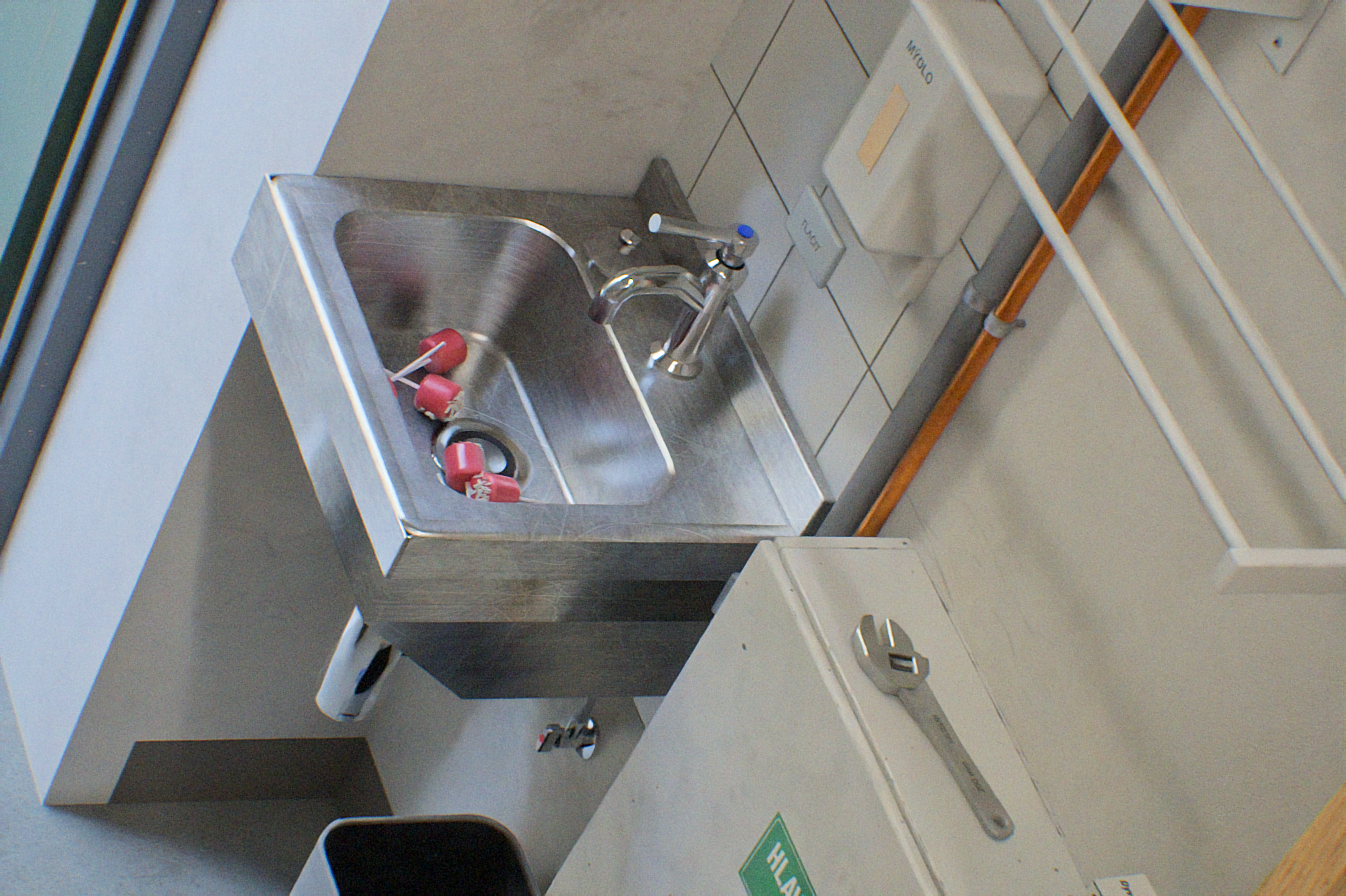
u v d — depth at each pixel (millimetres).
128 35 2953
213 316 2886
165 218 2989
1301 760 2136
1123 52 2261
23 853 3179
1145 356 2287
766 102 2702
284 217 2647
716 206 2765
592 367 2729
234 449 2936
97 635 3109
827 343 2616
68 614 3177
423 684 3226
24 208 3189
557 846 2987
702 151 2787
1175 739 2247
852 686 2371
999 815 2326
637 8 2701
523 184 2811
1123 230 2312
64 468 3196
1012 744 2397
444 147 2744
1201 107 2241
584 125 2783
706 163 2781
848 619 2422
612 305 2625
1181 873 2237
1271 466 2171
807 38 2652
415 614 2518
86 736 3173
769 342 2689
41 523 3248
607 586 2578
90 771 3218
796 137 2662
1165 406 1738
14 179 3229
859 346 2577
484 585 2521
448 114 2717
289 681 3221
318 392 2579
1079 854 2334
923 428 2463
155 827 3271
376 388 2545
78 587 3155
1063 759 2354
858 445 2575
